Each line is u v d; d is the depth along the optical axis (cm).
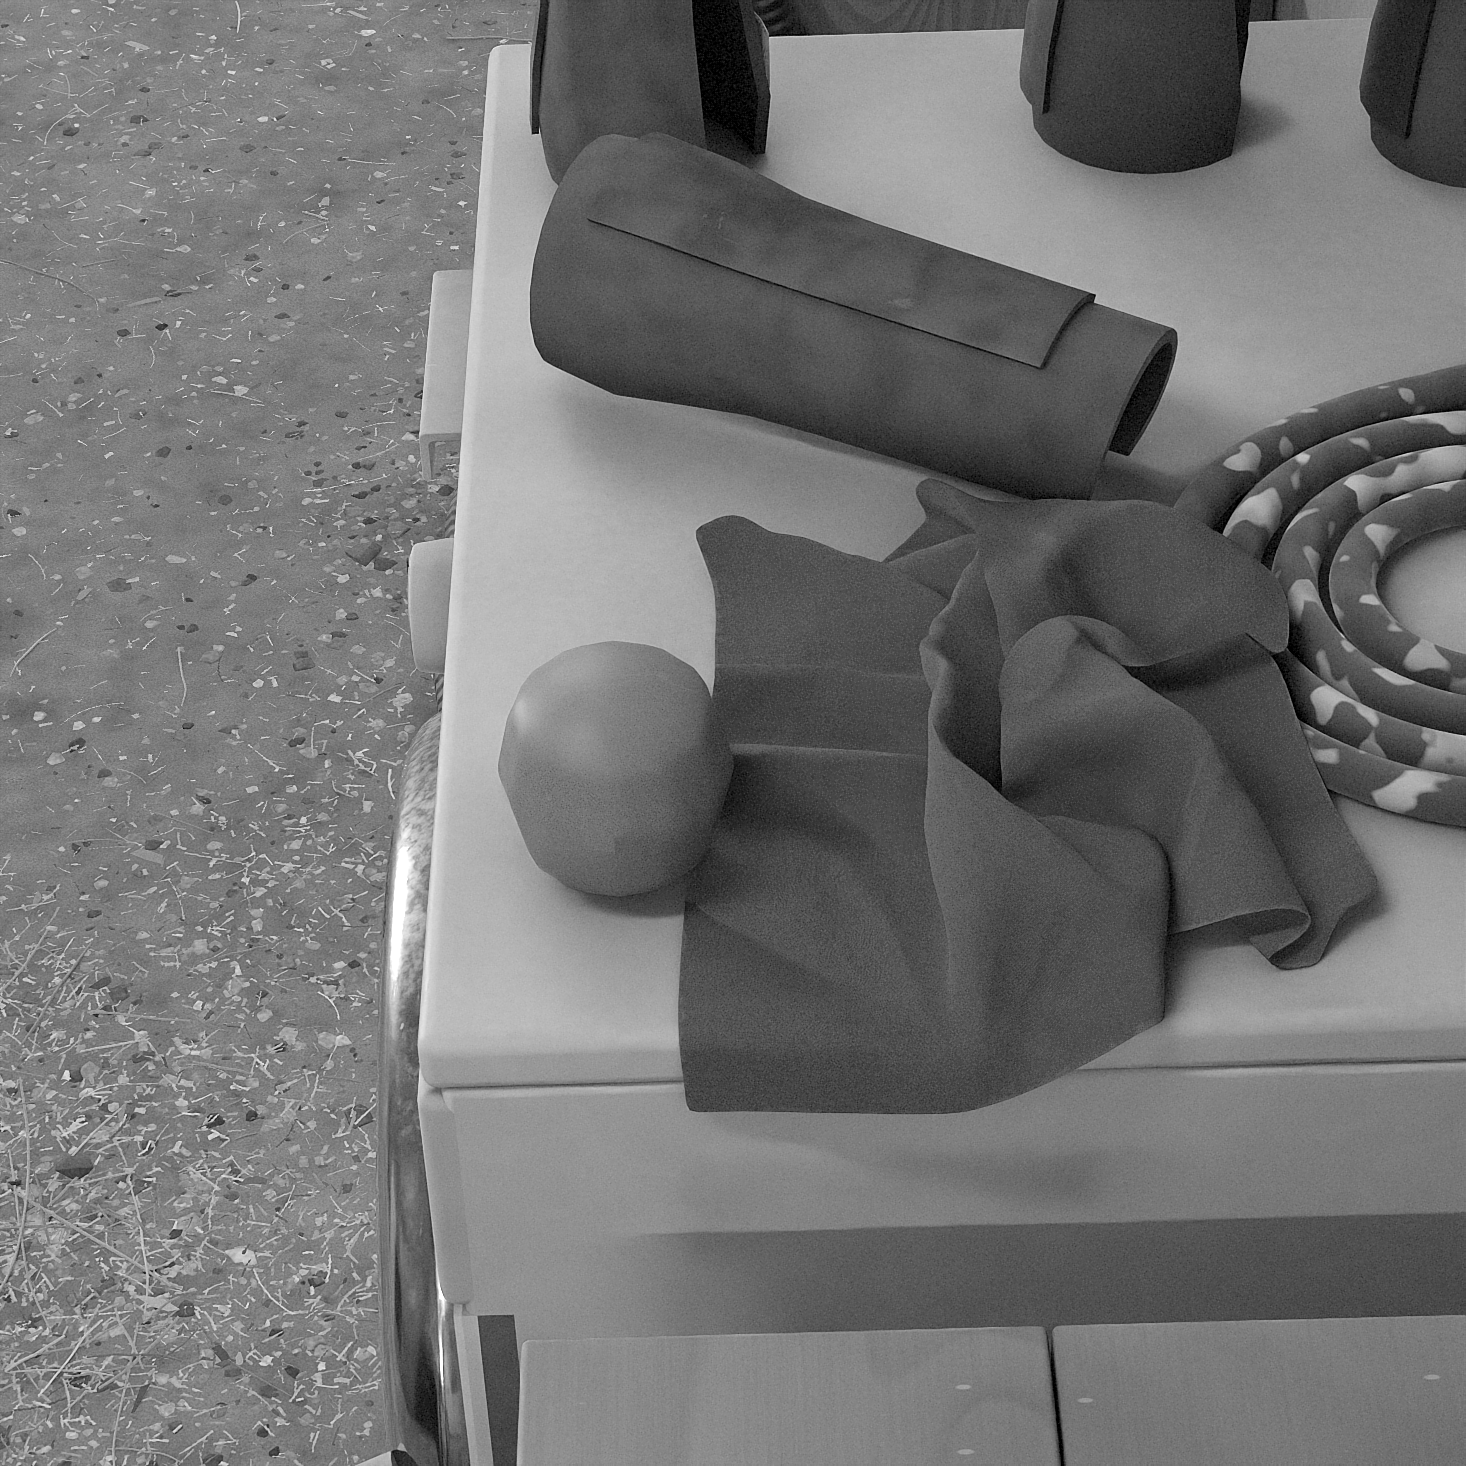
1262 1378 104.7
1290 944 112.8
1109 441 125.7
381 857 250.1
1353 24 155.4
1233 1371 104.9
